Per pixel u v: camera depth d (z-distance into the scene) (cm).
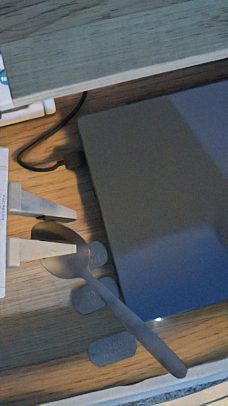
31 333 113.2
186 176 113.6
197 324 113.5
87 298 113.6
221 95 115.1
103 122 114.5
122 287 111.5
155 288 111.5
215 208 113.0
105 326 113.4
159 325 113.4
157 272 111.8
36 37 77.1
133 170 113.6
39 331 113.2
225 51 77.3
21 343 113.0
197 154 114.0
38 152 116.6
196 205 113.0
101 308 113.7
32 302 113.8
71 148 116.7
